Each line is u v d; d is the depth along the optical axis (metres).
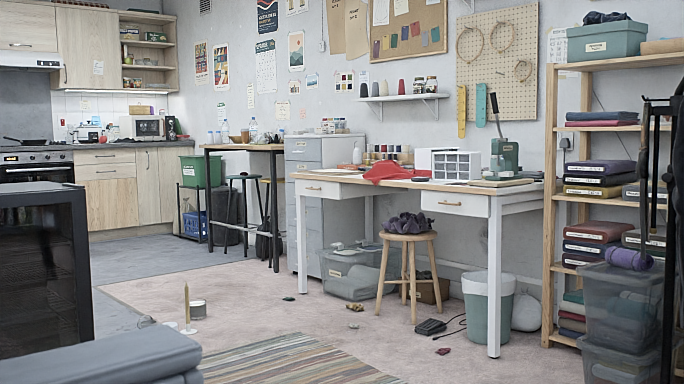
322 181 3.439
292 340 2.919
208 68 5.719
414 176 3.102
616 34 2.435
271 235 4.318
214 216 5.290
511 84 3.171
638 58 2.347
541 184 2.739
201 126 5.930
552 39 2.996
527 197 2.725
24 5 5.257
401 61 3.796
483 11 3.296
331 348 2.804
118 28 5.801
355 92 4.153
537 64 3.050
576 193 2.618
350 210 4.049
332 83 4.334
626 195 2.451
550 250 2.710
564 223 2.943
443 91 3.557
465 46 3.378
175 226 5.865
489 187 2.603
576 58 2.570
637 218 2.750
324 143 3.868
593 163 2.548
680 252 1.645
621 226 2.660
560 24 2.958
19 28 5.245
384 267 3.260
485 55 3.281
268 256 4.759
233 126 5.456
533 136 3.124
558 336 2.743
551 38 3.000
